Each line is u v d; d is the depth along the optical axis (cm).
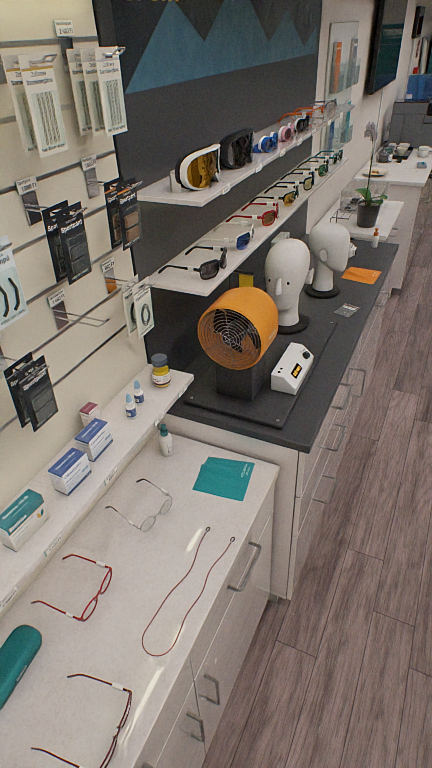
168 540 120.7
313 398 147.8
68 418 111.4
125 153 108.4
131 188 95.7
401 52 423.5
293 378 147.3
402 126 412.2
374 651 173.3
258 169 131.6
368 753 149.3
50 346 100.5
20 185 83.9
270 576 176.5
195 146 135.6
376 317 235.3
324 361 163.6
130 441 112.6
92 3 90.9
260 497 130.4
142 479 133.2
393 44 345.9
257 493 131.6
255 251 198.3
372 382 301.3
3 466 96.0
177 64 118.8
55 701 92.6
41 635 100.5
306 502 158.1
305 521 166.6
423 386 295.9
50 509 97.5
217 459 142.4
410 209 347.8
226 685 146.9
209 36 129.2
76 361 109.3
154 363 124.6
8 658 95.0
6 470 97.0
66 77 88.3
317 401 146.6
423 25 510.1
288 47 180.9
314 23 200.5
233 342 134.1
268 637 178.7
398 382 300.2
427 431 263.7
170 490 133.7
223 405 144.4
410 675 166.5
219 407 143.7
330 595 190.8
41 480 103.9
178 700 104.0
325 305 195.8
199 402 146.0
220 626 123.2
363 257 233.5
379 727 154.6
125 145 107.8
